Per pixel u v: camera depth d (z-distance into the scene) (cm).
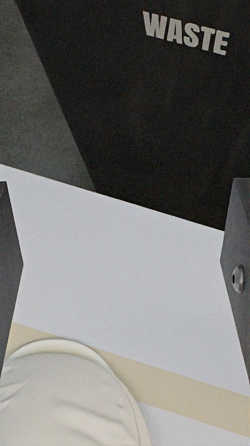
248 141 80.7
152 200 123.4
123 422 41.5
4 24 154.9
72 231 51.4
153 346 48.2
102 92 80.5
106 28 64.5
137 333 48.6
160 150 94.4
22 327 49.0
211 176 98.4
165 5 57.1
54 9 64.1
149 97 77.4
